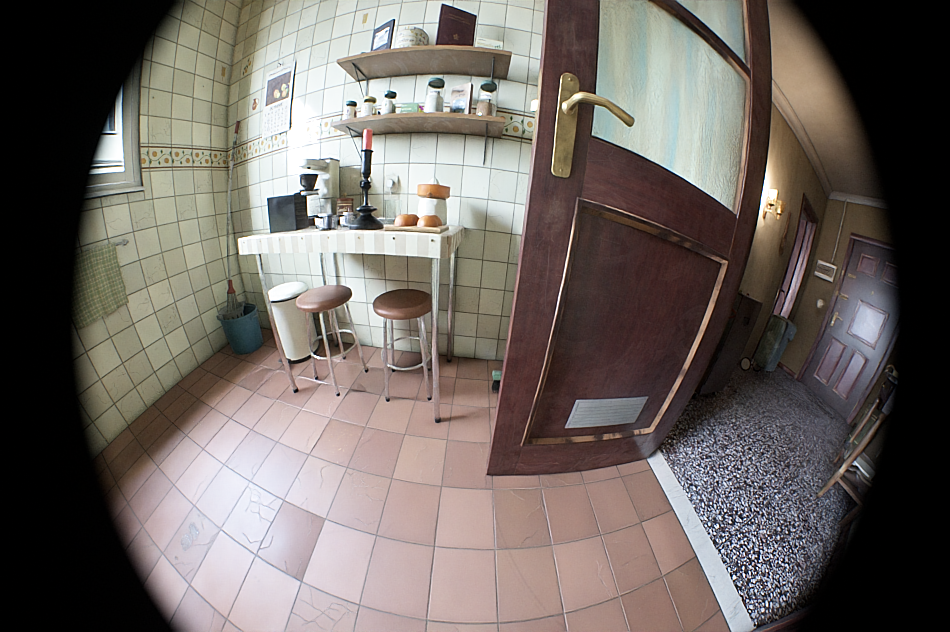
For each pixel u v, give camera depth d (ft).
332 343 4.340
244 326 3.136
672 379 1.980
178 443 1.197
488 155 3.158
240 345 3.153
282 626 0.574
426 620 1.042
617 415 2.106
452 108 2.662
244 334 3.167
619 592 1.192
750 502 1.476
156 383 1.385
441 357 4.534
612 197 1.256
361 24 2.005
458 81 2.643
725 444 2.548
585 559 1.549
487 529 1.860
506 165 3.228
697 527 1.524
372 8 1.888
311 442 2.280
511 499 2.181
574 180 1.222
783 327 3.451
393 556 1.470
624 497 2.124
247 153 2.609
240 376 2.746
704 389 3.538
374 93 2.612
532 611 1.164
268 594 0.719
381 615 0.989
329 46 2.087
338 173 2.973
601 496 2.177
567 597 1.245
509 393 1.872
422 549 1.592
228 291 2.999
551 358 1.782
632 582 1.243
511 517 1.991
